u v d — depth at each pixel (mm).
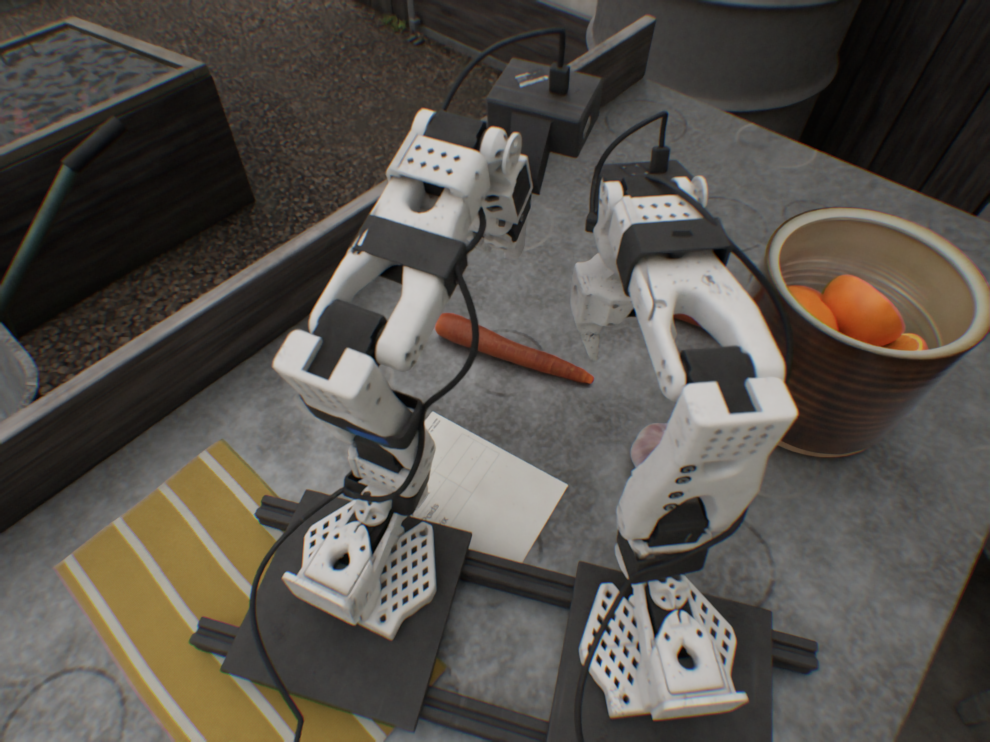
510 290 727
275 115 2468
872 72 1766
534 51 2443
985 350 673
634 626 463
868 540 549
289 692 453
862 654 494
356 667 462
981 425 617
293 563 508
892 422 542
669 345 329
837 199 822
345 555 451
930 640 500
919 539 549
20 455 526
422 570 489
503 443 607
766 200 821
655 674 399
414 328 331
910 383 485
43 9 3007
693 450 311
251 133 2397
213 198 2032
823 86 1551
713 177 850
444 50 2765
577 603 489
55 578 531
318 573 431
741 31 1370
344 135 2387
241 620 508
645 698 423
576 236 781
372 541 454
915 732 1211
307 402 367
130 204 1835
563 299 718
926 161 1807
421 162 363
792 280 625
